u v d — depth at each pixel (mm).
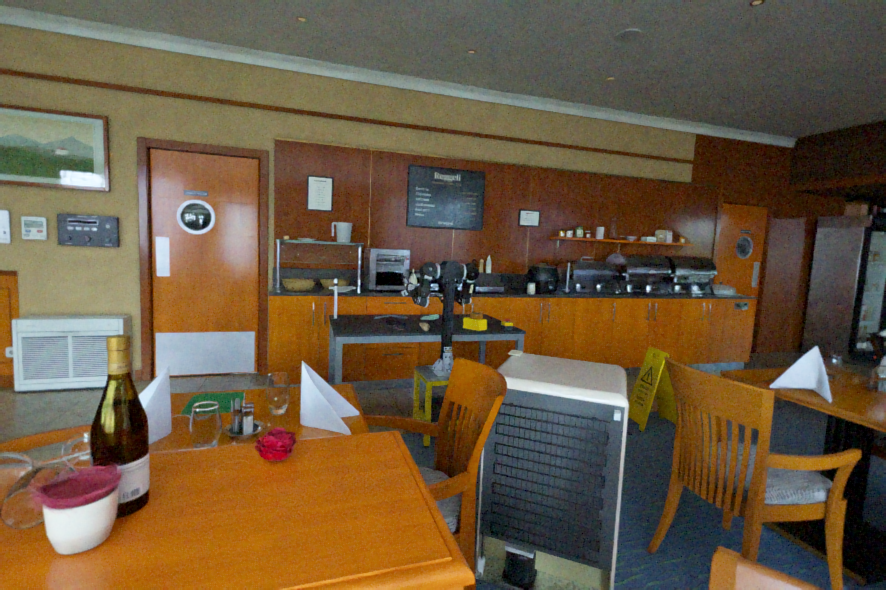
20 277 3718
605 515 1605
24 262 3716
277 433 988
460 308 4200
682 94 4614
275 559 676
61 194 3743
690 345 5118
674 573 1912
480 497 1777
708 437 1779
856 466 2086
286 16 3363
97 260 3867
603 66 4000
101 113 3768
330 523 766
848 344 6051
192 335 4200
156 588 613
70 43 3659
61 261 3790
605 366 1956
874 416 1782
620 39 3473
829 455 1620
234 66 4030
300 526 755
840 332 6135
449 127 4695
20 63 3577
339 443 1067
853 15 3033
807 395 2014
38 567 644
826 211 6551
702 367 5289
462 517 1412
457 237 4834
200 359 4242
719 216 5928
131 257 3941
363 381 4048
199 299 4187
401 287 4063
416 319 3700
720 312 5205
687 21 3181
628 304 4792
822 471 2198
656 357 3546
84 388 3782
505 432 1719
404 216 4631
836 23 3140
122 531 726
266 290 4294
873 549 2062
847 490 2102
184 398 1628
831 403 1917
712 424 1746
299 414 1525
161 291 4085
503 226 4987
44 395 3606
